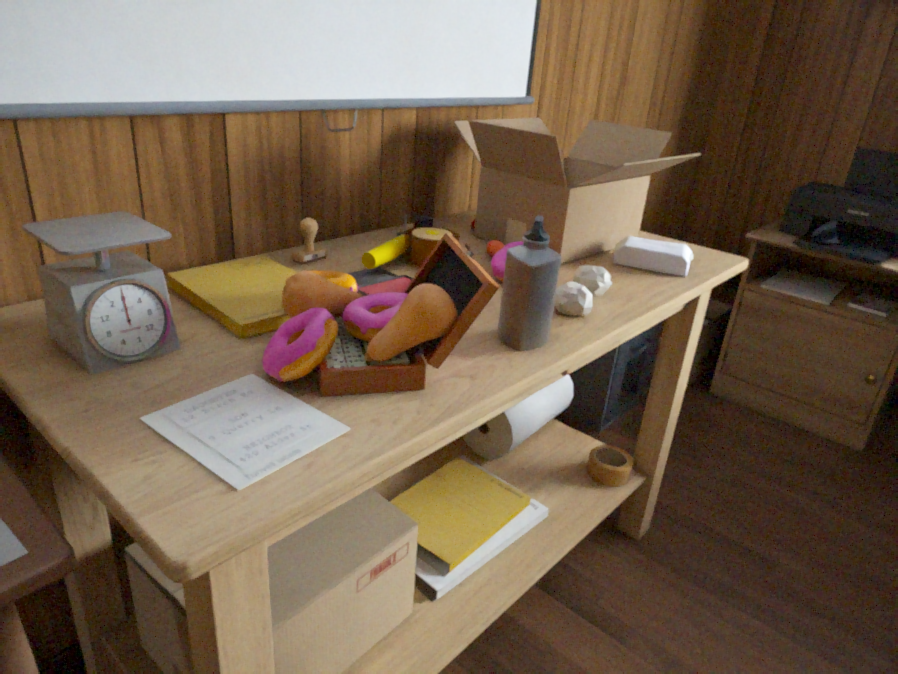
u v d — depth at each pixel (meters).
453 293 0.820
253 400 0.718
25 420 0.990
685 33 2.182
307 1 1.072
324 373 0.726
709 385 2.488
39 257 0.929
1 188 0.866
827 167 2.373
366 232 1.359
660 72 2.142
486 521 1.328
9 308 0.891
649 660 1.337
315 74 1.129
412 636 1.112
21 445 0.998
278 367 0.727
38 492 1.043
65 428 0.646
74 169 0.925
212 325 0.890
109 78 0.889
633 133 1.450
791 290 2.177
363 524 1.050
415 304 0.735
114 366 0.762
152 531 0.526
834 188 2.243
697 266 1.312
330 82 1.158
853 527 1.776
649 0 1.939
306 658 0.946
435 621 1.144
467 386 0.786
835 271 2.425
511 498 1.401
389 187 1.398
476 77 1.438
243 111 1.047
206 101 0.998
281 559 0.965
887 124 2.219
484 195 1.338
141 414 0.679
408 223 1.480
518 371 0.832
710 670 1.326
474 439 1.607
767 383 2.279
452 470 1.477
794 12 2.313
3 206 0.875
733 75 2.502
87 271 0.766
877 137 2.248
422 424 0.701
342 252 1.224
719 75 2.509
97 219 0.794
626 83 2.001
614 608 1.455
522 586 1.233
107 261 0.772
